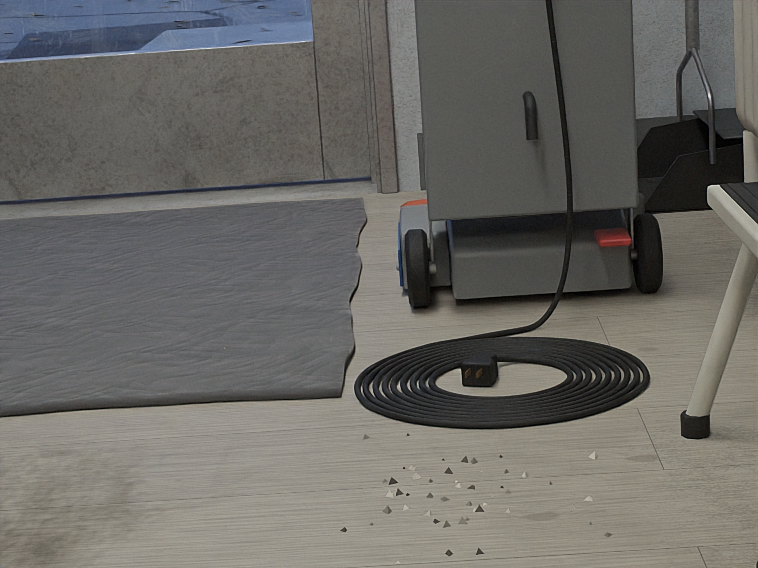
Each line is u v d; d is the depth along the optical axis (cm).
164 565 141.7
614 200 207.4
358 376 188.1
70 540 148.6
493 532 143.7
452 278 215.1
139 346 207.0
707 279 221.7
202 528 149.2
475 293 215.1
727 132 264.3
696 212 262.3
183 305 225.2
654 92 291.3
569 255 203.4
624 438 164.3
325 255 246.4
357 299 224.3
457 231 217.3
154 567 141.5
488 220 218.7
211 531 148.4
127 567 141.9
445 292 224.7
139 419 180.8
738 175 261.7
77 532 150.4
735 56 238.7
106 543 147.4
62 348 208.5
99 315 223.2
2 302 234.0
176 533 148.5
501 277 214.5
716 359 160.7
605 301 214.5
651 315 206.6
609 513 146.0
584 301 215.2
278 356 197.2
